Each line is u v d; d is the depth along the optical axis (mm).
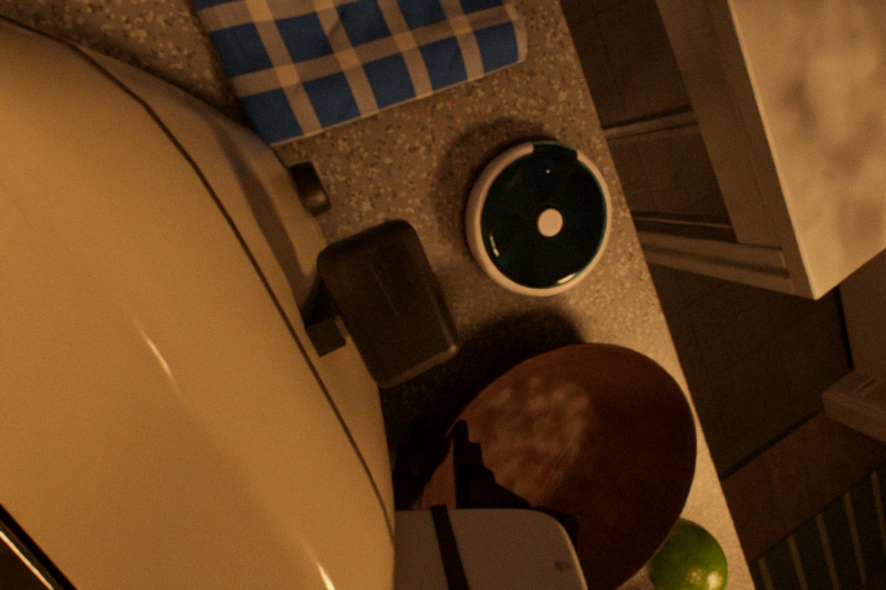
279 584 70
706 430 1619
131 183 61
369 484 95
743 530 1790
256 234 89
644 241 469
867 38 285
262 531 68
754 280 362
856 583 2091
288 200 150
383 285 93
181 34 207
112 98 66
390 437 278
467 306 275
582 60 1207
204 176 77
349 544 80
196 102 115
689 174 1376
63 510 59
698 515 371
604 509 315
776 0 261
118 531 62
